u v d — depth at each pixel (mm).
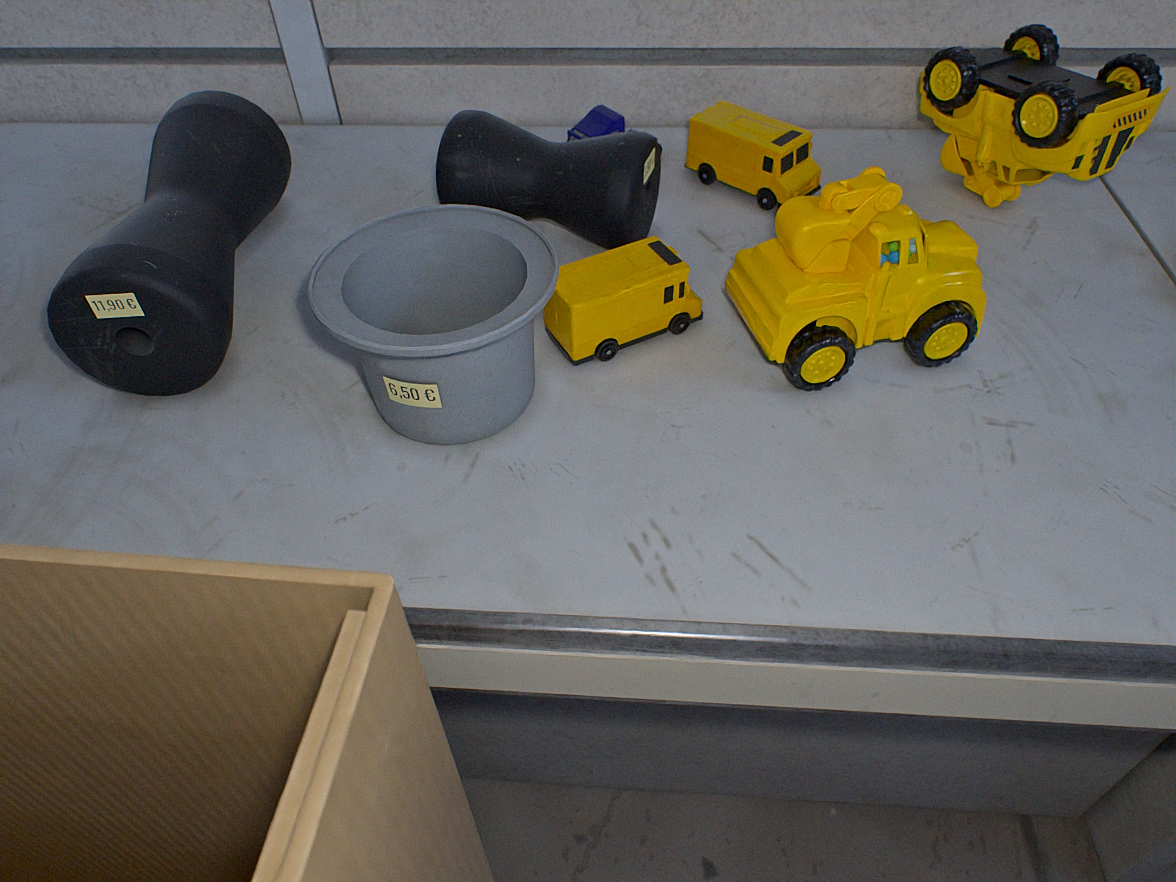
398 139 629
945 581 342
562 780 577
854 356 410
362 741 212
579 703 491
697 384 429
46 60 642
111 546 367
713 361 442
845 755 514
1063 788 525
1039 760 499
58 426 421
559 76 614
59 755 355
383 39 604
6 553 240
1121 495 371
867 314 409
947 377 428
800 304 398
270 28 604
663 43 591
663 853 553
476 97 630
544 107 631
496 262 414
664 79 609
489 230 405
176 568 235
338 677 212
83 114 664
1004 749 492
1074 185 555
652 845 556
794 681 329
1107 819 533
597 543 361
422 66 616
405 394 376
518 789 585
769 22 576
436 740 288
